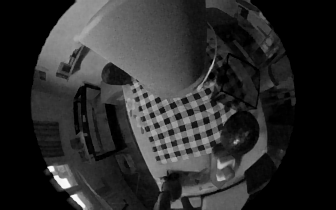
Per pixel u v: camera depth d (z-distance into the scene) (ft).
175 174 0.565
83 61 2.075
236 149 0.232
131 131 4.217
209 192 0.462
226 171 0.278
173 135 0.626
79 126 3.303
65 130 2.241
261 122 0.363
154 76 0.318
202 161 0.516
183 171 0.549
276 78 0.404
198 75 0.452
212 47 0.593
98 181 2.396
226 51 0.544
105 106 3.980
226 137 0.289
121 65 0.250
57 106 2.079
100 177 2.720
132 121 0.771
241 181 0.330
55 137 1.282
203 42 0.235
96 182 2.230
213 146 0.507
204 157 0.517
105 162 3.779
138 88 0.790
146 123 0.715
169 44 0.176
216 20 1.178
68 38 0.851
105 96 3.269
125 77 0.730
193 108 0.603
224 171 0.293
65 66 1.435
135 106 0.779
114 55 0.184
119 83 0.726
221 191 0.379
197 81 0.494
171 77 0.339
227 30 1.323
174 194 0.361
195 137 0.567
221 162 0.342
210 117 0.551
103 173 3.105
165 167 0.605
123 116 4.547
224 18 1.098
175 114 0.643
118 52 0.171
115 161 4.500
